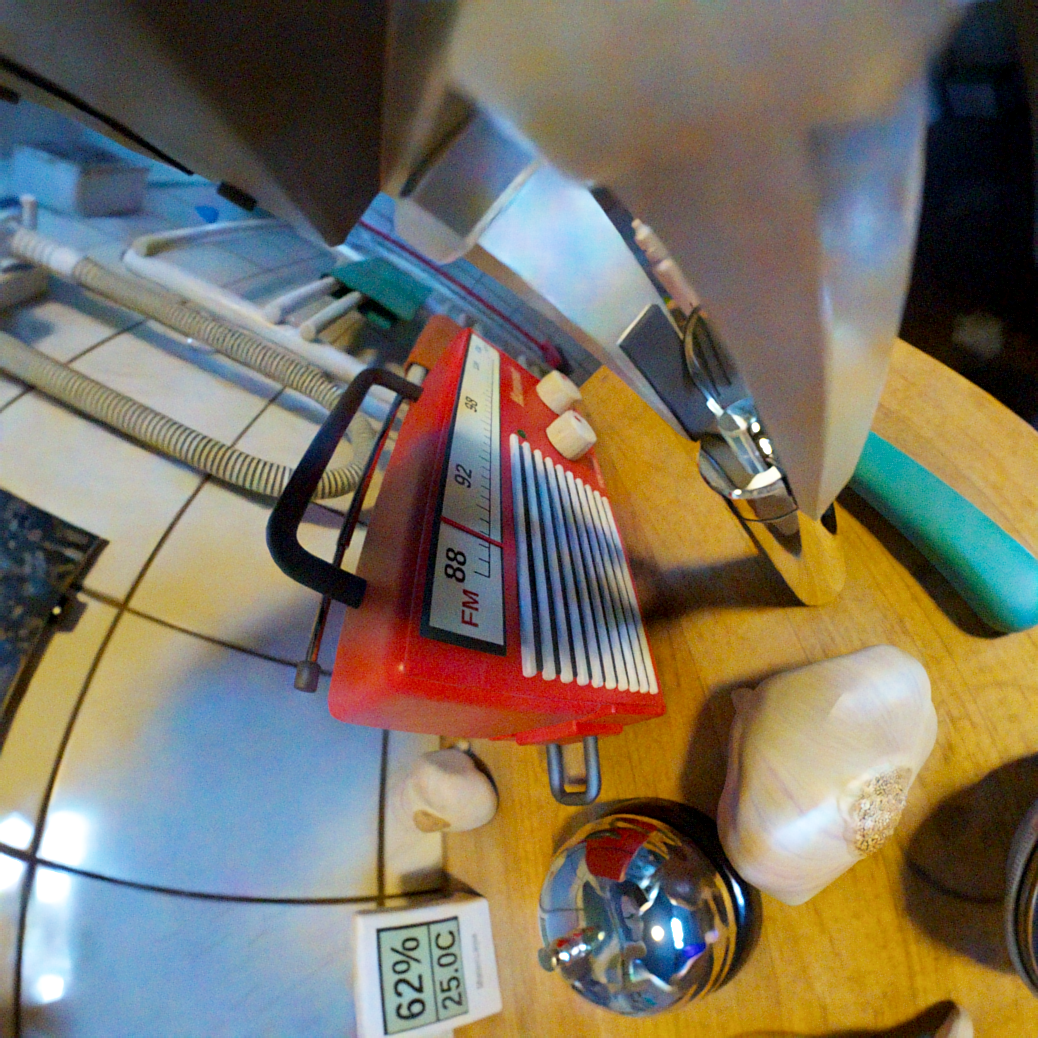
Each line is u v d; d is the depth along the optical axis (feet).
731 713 0.354
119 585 0.473
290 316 1.364
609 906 0.227
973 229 1.254
